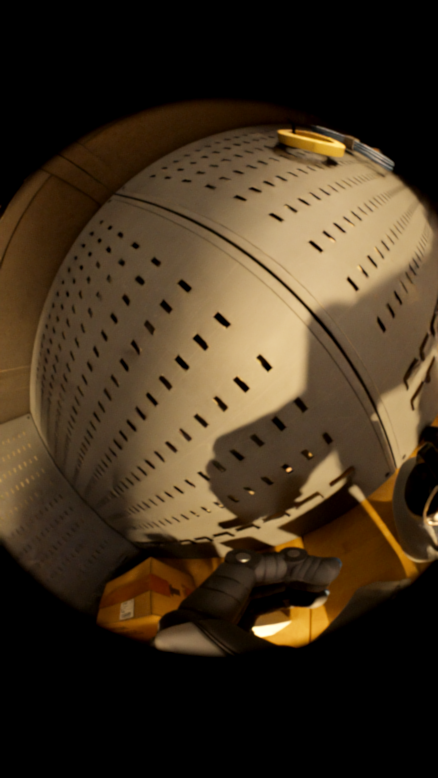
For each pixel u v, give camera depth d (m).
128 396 0.161
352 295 0.106
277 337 0.126
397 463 0.116
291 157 0.065
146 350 0.148
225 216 0.112
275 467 0.145
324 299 0.113
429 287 0.067
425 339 0.138
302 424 0.133
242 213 0.108
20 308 0.123
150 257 0.131
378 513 0.093
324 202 0.085
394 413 0.112
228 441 0.148
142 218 0.123
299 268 0.112
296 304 0.118
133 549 0.262
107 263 0.141
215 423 0.147
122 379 0.159
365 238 0.086
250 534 0.173
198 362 0.141
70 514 0.205
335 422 0.127
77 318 0.162
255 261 0.122
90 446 0.198
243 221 0.110
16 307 0.111
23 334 0.164
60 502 0.206
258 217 0.107
